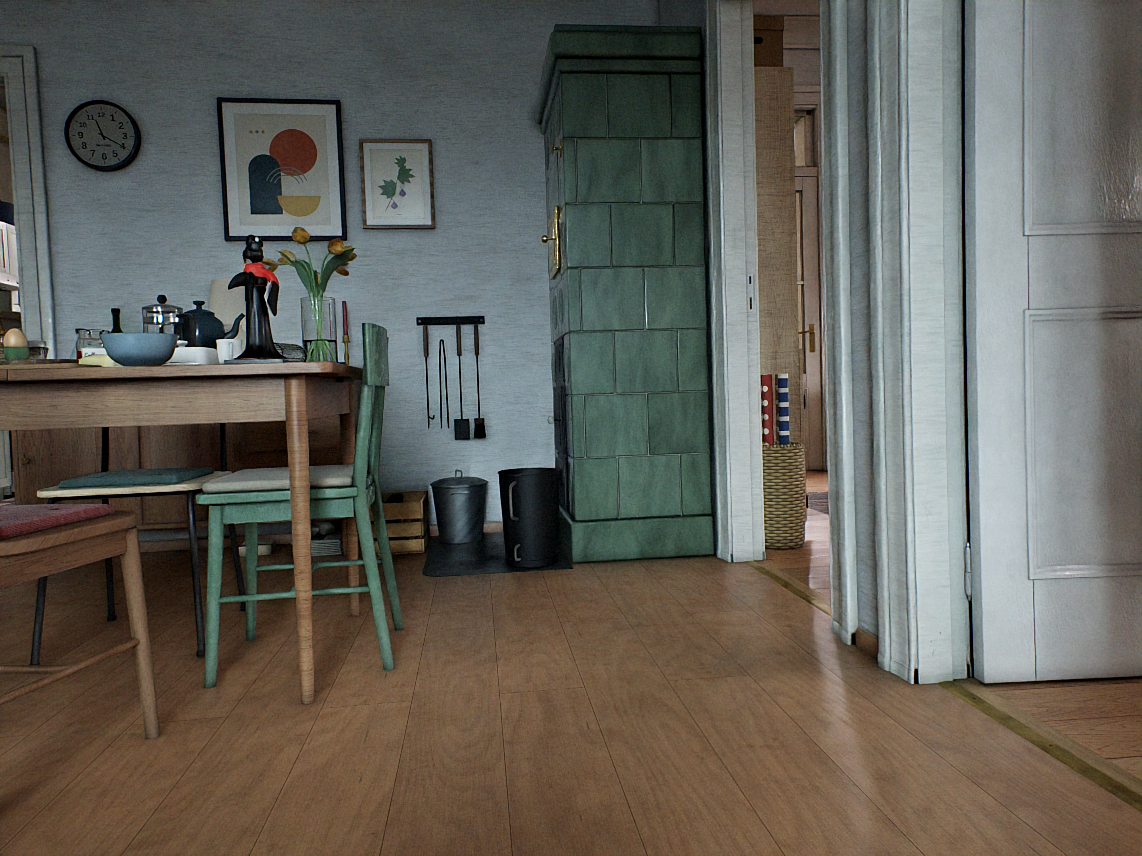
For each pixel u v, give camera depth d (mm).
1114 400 1798
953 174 1806
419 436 3889
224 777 1480
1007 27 1752
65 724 1761
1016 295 1772
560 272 3348
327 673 2005
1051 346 1784
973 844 1197
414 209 3840
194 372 1711
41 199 3644
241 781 1461
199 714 1780
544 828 1266
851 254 2053
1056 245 1776
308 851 1230
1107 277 1787
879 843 1203
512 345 3929
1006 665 1794
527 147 3912
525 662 2032
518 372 3936
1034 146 1773
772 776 1410
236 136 3738
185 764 1540
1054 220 1781
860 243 2005
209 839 1276
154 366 1702
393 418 3872
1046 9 1763
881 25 1844
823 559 3109
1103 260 1785
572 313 3149
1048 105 1769
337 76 3800
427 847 1226
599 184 3147
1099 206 1785
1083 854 1171
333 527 3639
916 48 1772
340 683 1932
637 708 1720
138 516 3352
